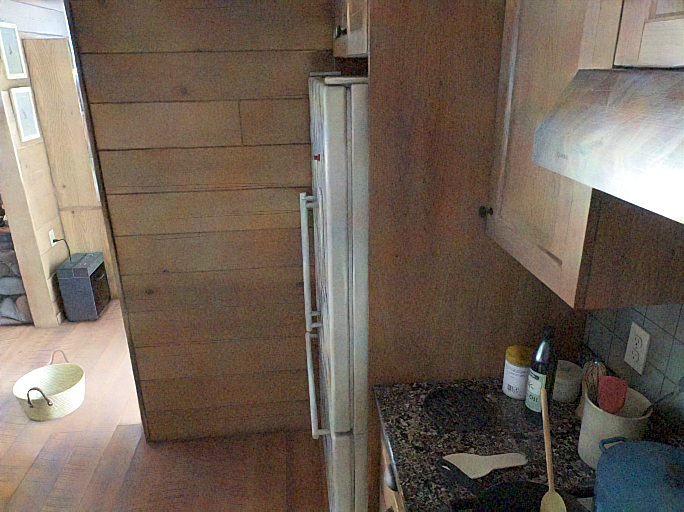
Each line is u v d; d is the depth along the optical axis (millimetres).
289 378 2607
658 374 1227
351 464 1667
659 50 709
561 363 1447
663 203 552
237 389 2599
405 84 1235
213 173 2207
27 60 3598
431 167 1314
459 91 1254
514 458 1235
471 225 1381
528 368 1421
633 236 924
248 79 2089
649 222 917
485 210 1321
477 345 1518
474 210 1367
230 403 2625
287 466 2478
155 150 2150
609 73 724
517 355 1437
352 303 1459
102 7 1946
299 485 2365
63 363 3369
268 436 2679
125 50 2006
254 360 2550
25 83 3576
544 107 1038
